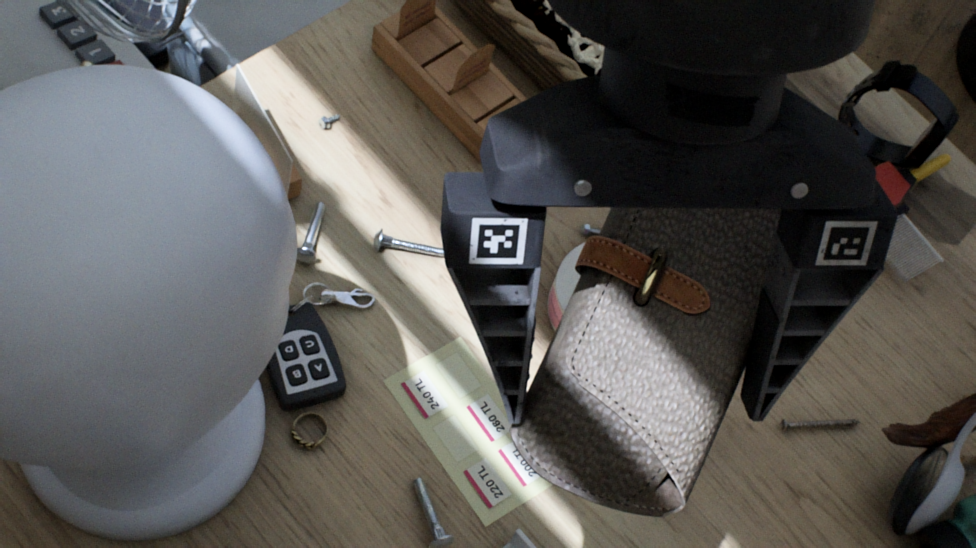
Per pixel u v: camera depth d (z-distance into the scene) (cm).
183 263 54.4
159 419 59.7
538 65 91.3
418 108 91.5
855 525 82.3
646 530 80.4
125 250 53.3
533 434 52.7
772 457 83.5
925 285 90.5
